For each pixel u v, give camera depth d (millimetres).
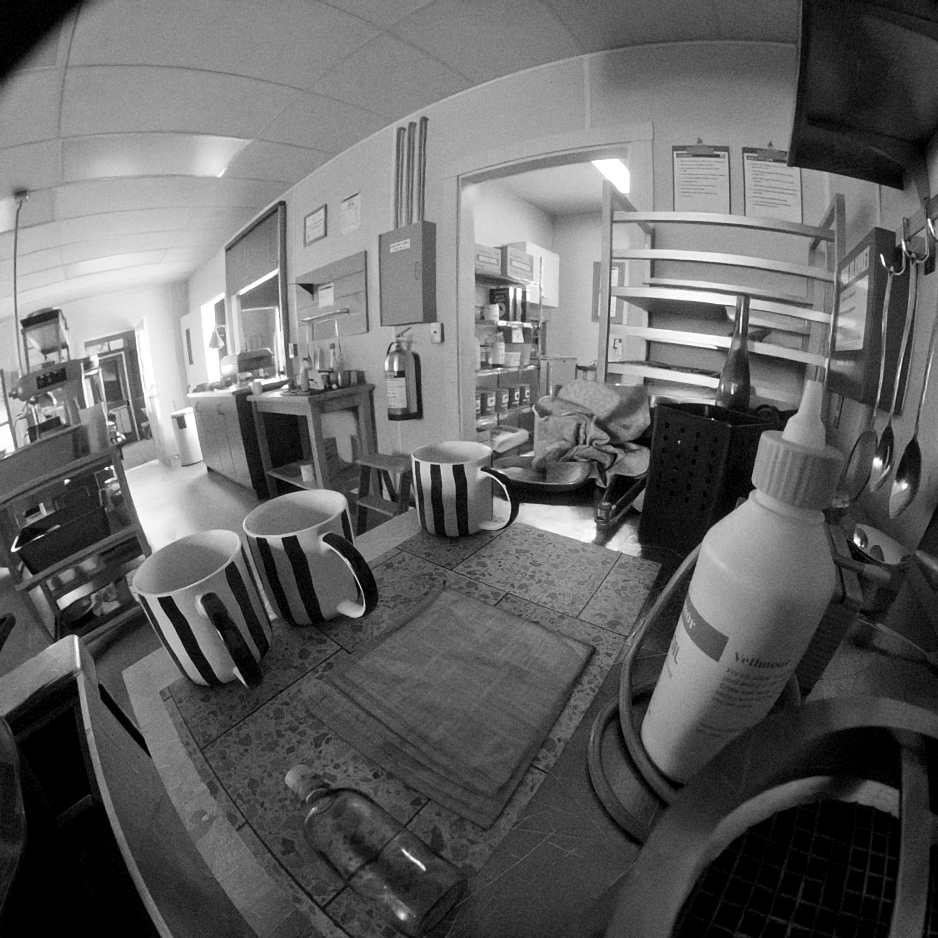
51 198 666
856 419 672
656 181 1094
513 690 238
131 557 1532
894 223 365
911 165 212
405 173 1600
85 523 1015
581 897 125
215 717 196
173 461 4098
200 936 85
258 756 178
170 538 2196
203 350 3803
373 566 373
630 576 362
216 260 3072
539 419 634
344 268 2082
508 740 203
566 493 548
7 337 1688
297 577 261
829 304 935
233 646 180
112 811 109
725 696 140
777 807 70
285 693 225
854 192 532
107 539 1093
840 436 789
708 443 334
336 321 2222
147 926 68
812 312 688
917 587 326
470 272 1778
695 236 1130
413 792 174
